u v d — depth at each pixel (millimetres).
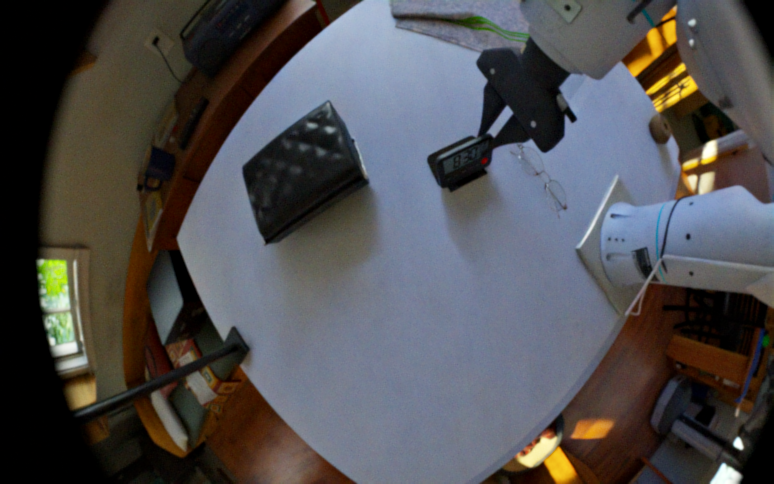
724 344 485
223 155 360
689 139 1093
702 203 126
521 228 342
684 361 758
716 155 646
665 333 1016
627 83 356
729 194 81
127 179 326
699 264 127
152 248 353
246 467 1007
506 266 340
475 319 336
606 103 353
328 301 341
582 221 341
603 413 1002
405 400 331
